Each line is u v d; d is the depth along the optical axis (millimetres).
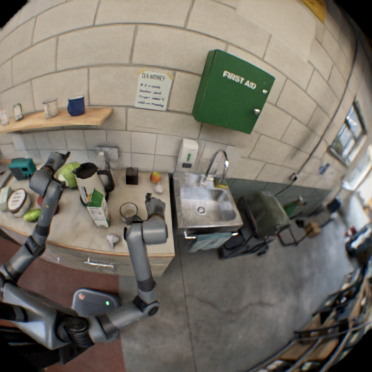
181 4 287
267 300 1148
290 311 992
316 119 762
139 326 821
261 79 488
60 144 702
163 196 864
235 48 468
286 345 601
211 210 1074
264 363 435
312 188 1570
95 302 727
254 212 1193
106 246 565
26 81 328
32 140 606
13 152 600
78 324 203
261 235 1071
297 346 455
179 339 788
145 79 562
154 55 482
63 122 457
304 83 563
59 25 192
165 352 658
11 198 433
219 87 524
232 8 292
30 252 321
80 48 356
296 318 890
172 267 1342
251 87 521
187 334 838
